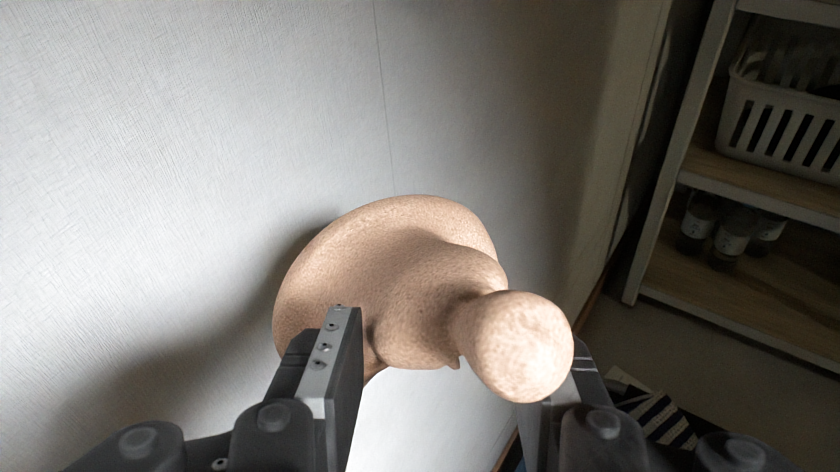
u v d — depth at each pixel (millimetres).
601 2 615
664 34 976
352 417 121
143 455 84
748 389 1252
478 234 201
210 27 217
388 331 125
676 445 1018
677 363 1303
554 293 986
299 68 265
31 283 194
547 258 843
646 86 1010
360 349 133
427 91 372
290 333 183
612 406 103
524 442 116
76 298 211
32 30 167
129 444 84
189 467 89
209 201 248
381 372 475
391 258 158
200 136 231
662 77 1117
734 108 1027
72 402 226
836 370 1196
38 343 205
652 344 1340
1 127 170
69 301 209
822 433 1178
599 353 1331
